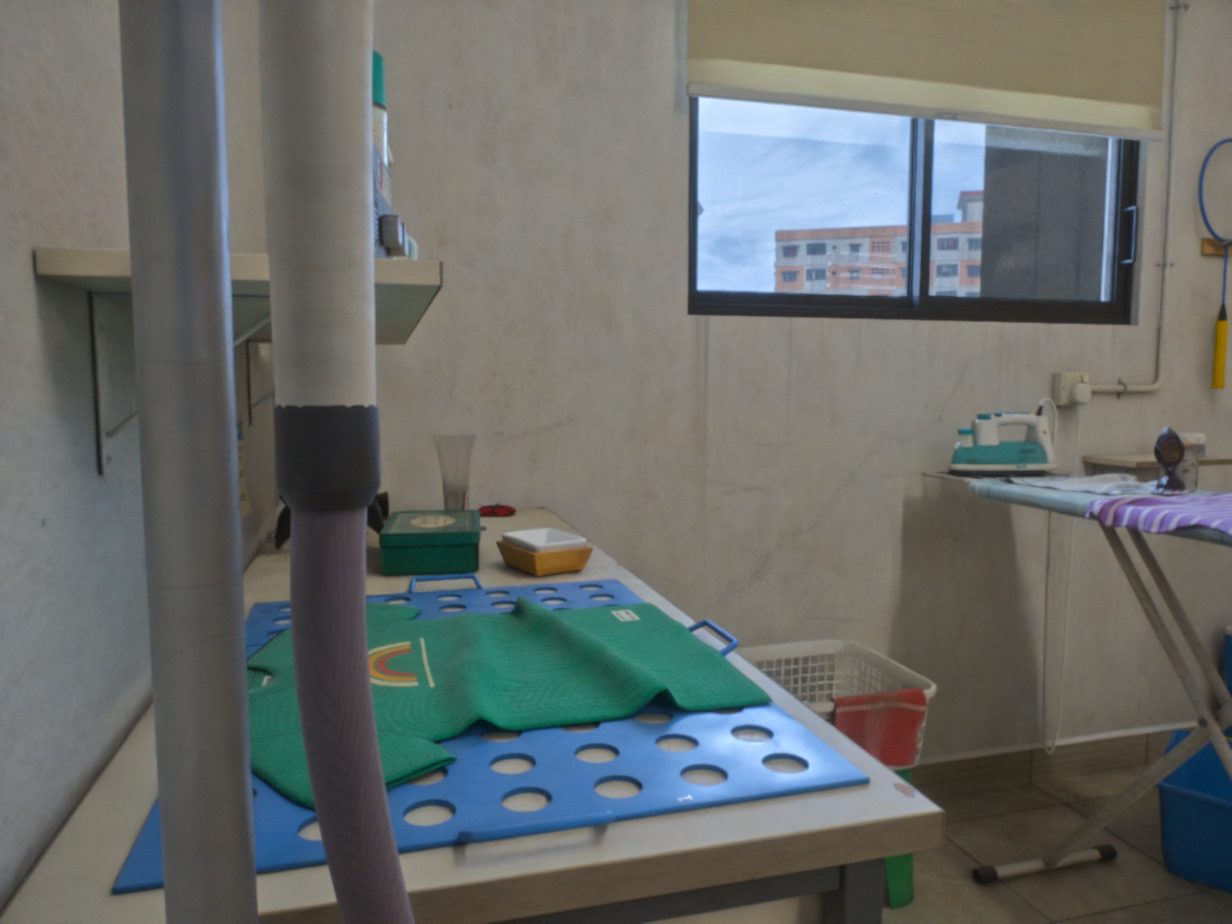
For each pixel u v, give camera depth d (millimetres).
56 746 565
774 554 2074
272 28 265
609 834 525
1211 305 2360
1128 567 1636
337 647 287
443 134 1783
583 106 1854
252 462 1453
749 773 597
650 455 1967
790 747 639
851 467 2108
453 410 1840
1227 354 2391
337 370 276
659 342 1948
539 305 1869
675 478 1988
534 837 521
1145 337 2310
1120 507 1486
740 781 585
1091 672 2365
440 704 710
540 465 1901
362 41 274
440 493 1849
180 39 200
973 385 2179
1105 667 2377
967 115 2050
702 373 1982
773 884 553
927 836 551
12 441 511
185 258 204
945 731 2254
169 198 202
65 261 550
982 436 1997
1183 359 2351
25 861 512
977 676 2265
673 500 1992
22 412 526
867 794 575
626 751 632
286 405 277
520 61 1811
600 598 1097
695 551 2018
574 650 821
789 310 2053
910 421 2140
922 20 2007
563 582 1165
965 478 1978
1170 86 2257
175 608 211
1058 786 2312
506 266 1842
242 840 225
